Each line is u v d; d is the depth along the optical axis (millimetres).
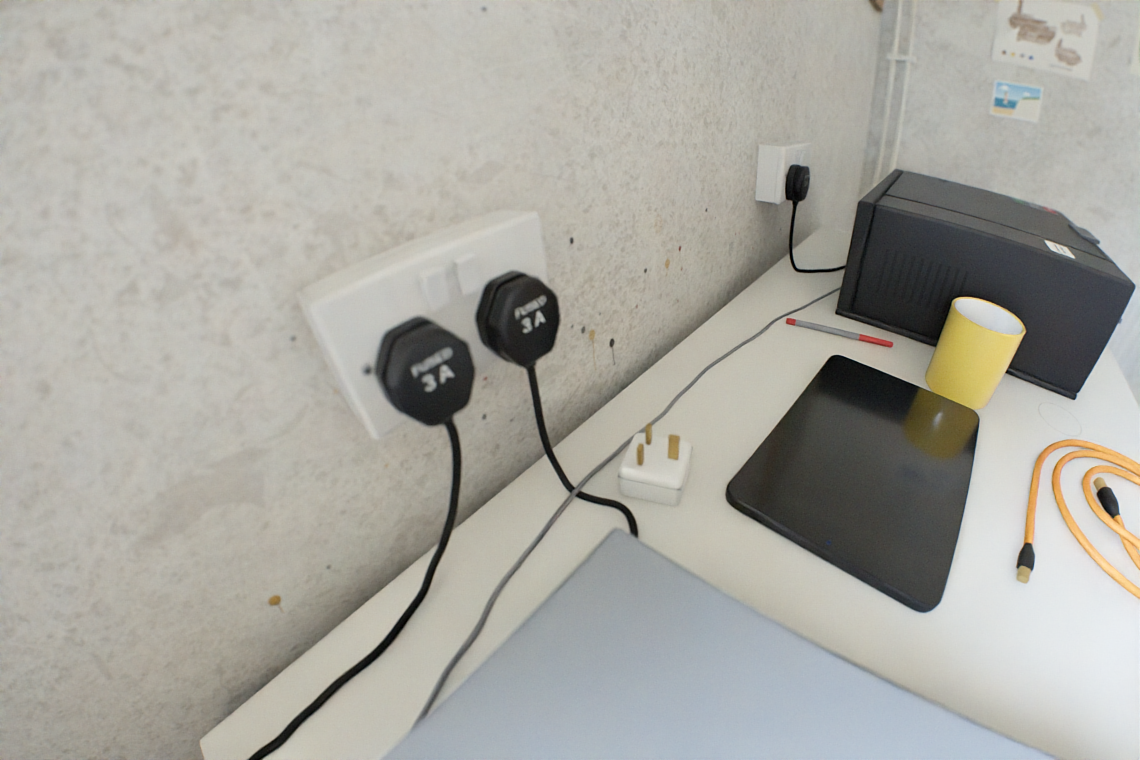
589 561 210
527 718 148
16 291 76
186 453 156
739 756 132
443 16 182
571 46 256
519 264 252
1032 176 906
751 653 166
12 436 82
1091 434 325
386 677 210
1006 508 276
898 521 271
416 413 200
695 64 371
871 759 122
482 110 228
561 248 329
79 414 108
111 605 127
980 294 400
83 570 114
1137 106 599
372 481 259
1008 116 868
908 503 282
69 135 76
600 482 336
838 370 422
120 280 112
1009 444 331
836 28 661
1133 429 320
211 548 175
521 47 228
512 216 247
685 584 197
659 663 166
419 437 281
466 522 307
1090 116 707
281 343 185
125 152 97
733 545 283
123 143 95
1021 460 313
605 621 184
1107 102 654
